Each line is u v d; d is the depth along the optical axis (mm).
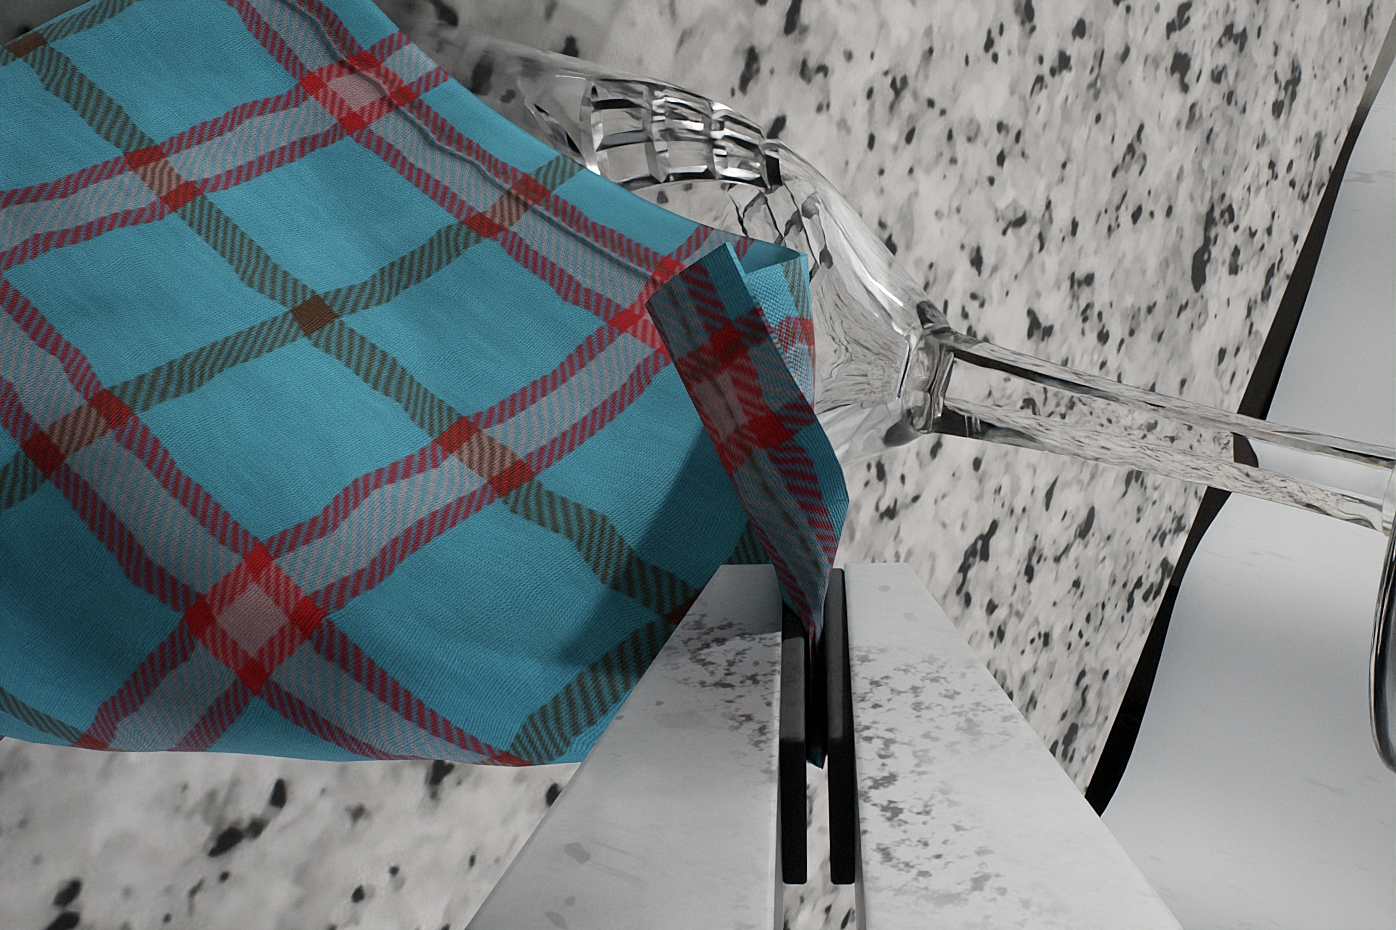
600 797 124
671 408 193
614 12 327
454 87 236
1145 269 534
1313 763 584
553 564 178
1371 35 635
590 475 187
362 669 175
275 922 315
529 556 179
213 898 302
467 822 350
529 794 363
